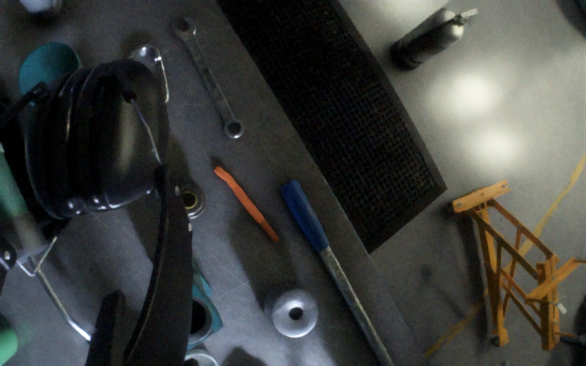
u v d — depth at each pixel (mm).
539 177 2047
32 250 336
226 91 532
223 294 501
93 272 447
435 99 1795
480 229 1746
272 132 548
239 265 513
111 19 484
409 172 1679
